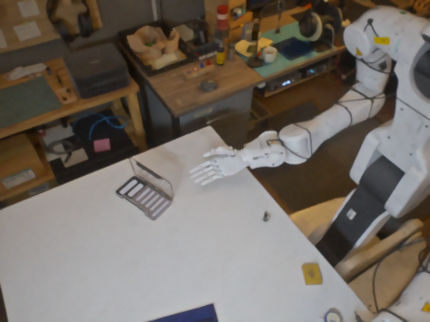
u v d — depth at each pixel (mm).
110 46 1639
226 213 1161
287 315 959
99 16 1722
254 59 1743
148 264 1047
